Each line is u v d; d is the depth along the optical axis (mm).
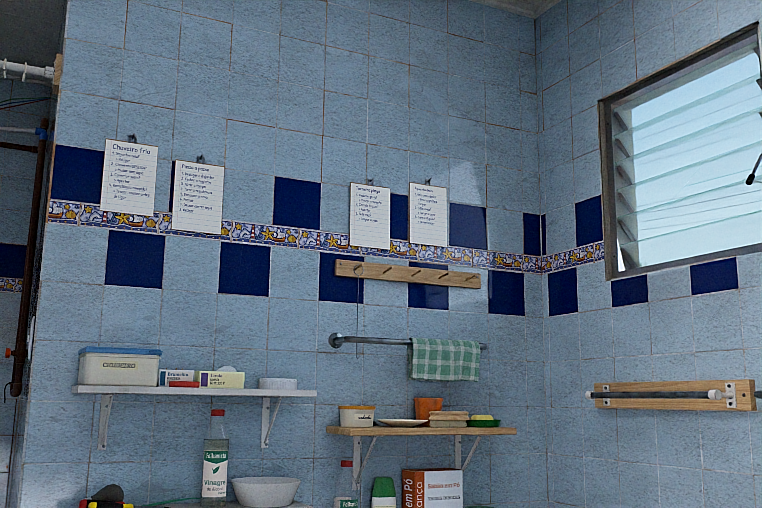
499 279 2559
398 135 2477
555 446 2490
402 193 2447
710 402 1935
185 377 1949
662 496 2071
